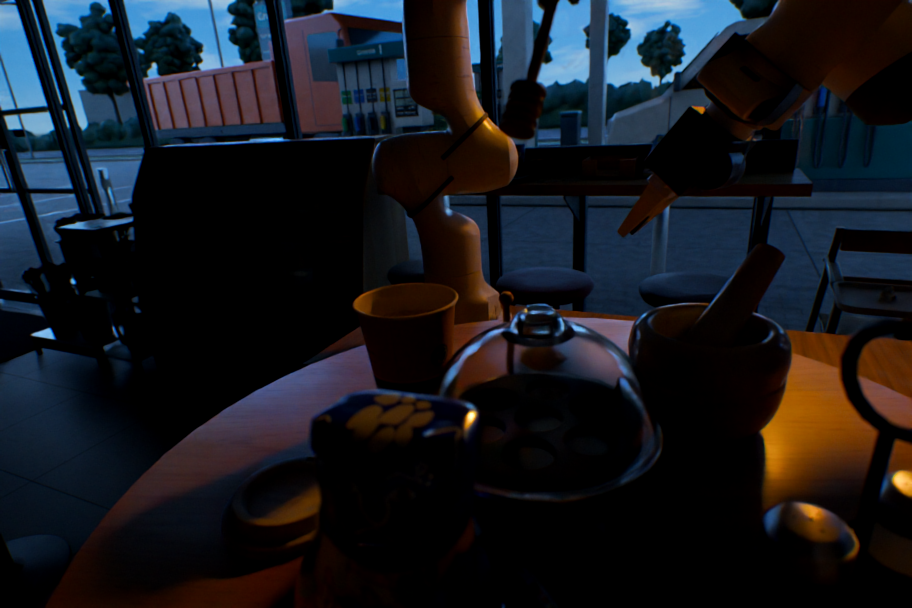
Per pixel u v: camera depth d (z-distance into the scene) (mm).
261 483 397
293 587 321
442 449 209
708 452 418
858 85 559
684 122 583
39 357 3517
